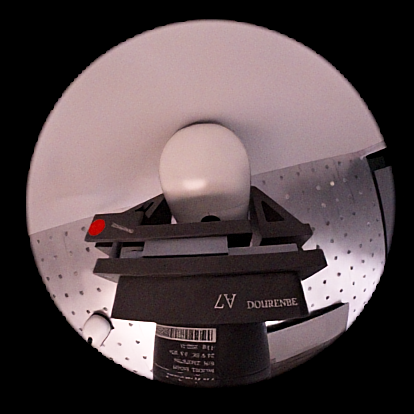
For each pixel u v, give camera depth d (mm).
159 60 61
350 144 322
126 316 59
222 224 76
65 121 74
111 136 103
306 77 90
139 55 55
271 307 57
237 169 94
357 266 410
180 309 59
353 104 134
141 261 69
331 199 419
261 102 111
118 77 62
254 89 95
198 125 96
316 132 200
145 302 62
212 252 71
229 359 51
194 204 101
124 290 65
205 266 65
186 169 92
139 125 101
